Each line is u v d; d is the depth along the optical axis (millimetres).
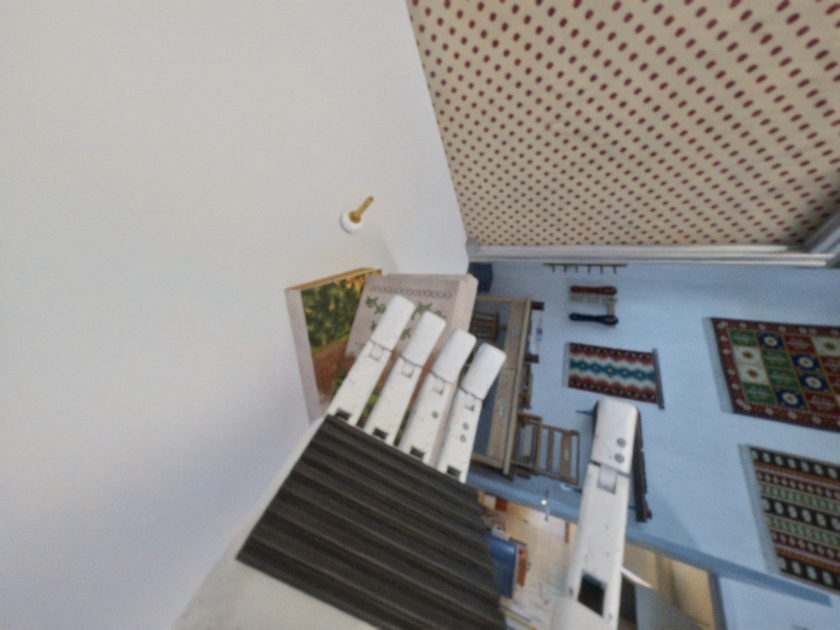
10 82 113
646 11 318
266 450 232
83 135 132
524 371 2750
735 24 307
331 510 80
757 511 2006
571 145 456
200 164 175
